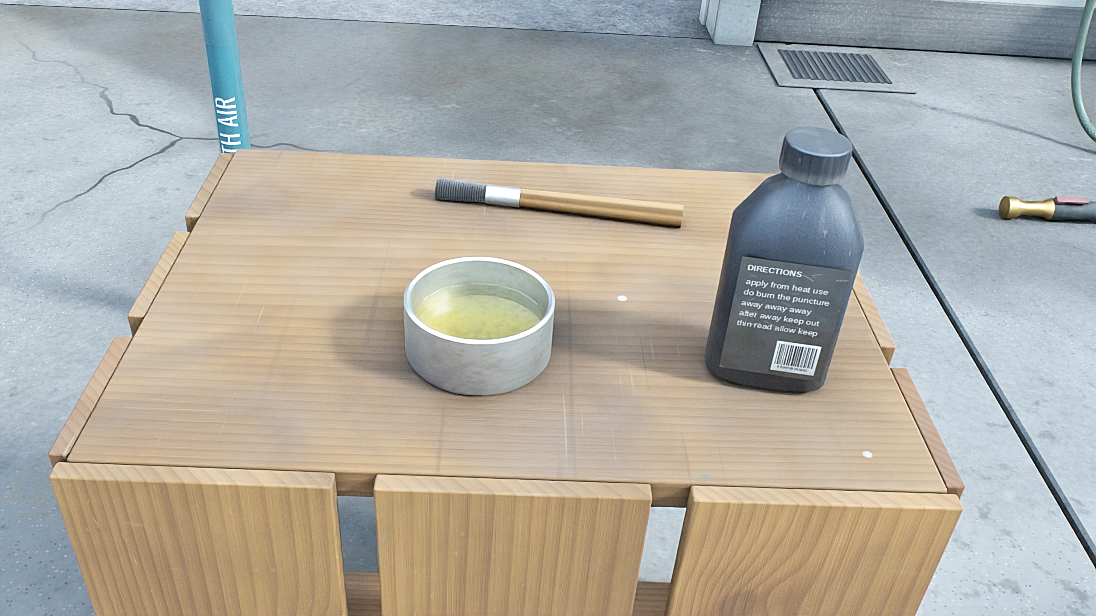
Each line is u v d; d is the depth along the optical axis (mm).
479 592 468
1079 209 1625
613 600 472
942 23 2259
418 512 435
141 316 519
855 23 2259
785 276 451
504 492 429
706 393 490
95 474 424
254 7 2288
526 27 2276
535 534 444
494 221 617
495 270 520
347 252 579
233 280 548
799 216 438
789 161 432
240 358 492
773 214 441
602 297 555
